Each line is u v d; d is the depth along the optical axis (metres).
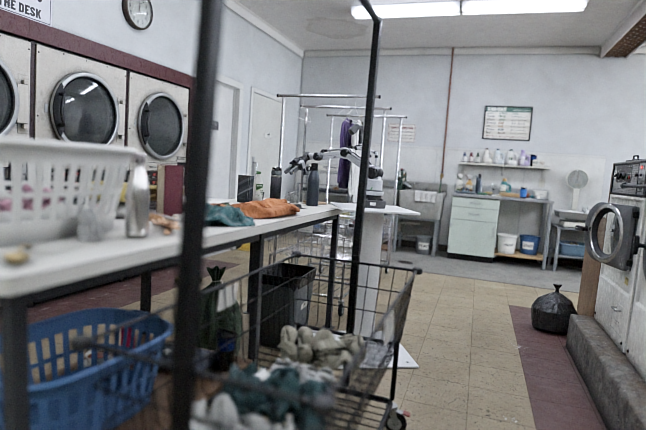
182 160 4.529
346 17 5.466
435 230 6.096
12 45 2.777
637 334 2.142
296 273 2.983
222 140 5.367
